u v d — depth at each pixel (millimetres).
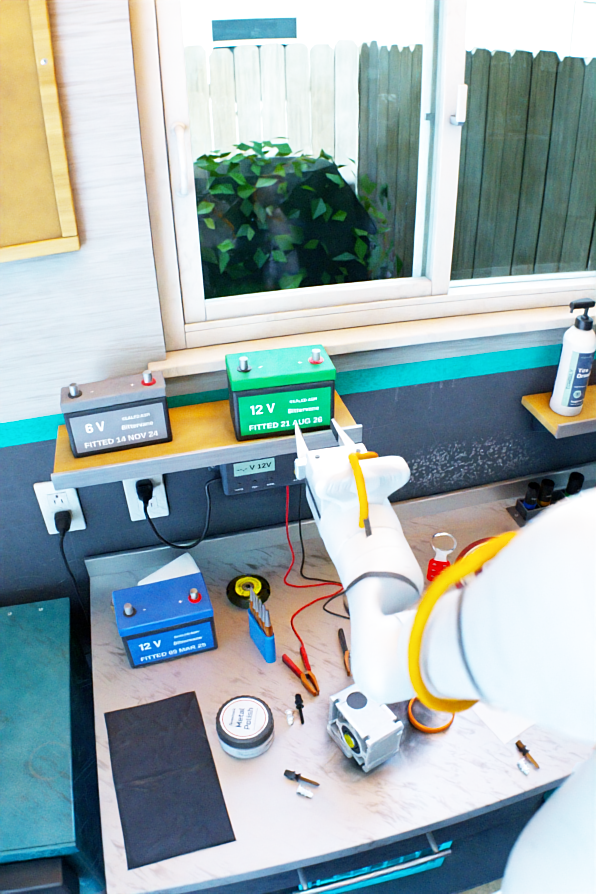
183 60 796
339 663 1020
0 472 1035
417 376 1134
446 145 949
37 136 760
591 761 279
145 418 930
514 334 1135
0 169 770
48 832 771
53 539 1138
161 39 773
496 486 1319
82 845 816
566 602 189
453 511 1323
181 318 1000
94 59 735
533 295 1133
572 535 193
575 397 1128
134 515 1144
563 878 252
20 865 774
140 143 811
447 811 798
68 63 729
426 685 376
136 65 777
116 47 733
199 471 1134
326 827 789
